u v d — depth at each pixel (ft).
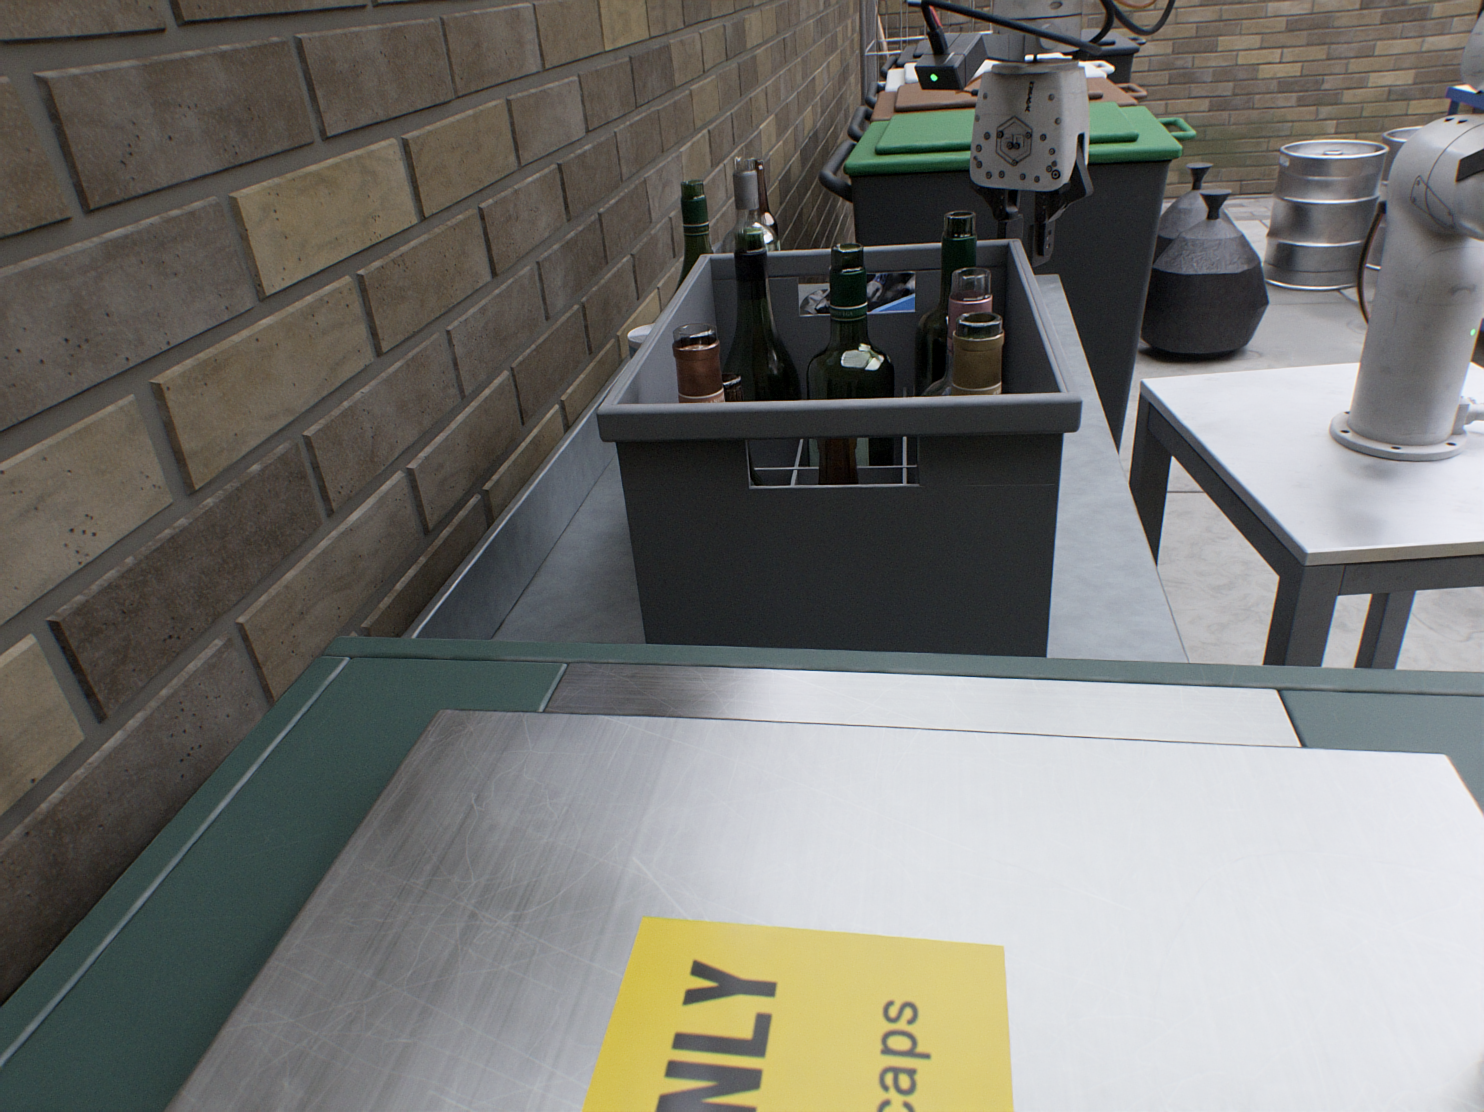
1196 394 4.132
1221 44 18.662
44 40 1.622
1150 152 5.909
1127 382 6.661
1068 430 2.072
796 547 2.308
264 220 2.125
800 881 1.208
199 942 1.305
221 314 2.003
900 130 6.767
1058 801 1.291
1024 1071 0.988
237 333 2.068
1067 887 1.174
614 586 3.284
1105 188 6.089
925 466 2.174
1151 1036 1.010
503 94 3.289
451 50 2.924
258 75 2.103
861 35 13.437
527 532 3.317
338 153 2.403
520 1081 1.018
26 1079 1.160
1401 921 1.103
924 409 2.086
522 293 3.417
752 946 1.132
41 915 1.622
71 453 1.669
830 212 12.598
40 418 1.621
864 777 1.351
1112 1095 0.961
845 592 2.349
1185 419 3.930
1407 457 3.492
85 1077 1.154
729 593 2.389
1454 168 3.046
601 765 1.410
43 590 1.620
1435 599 7.825
